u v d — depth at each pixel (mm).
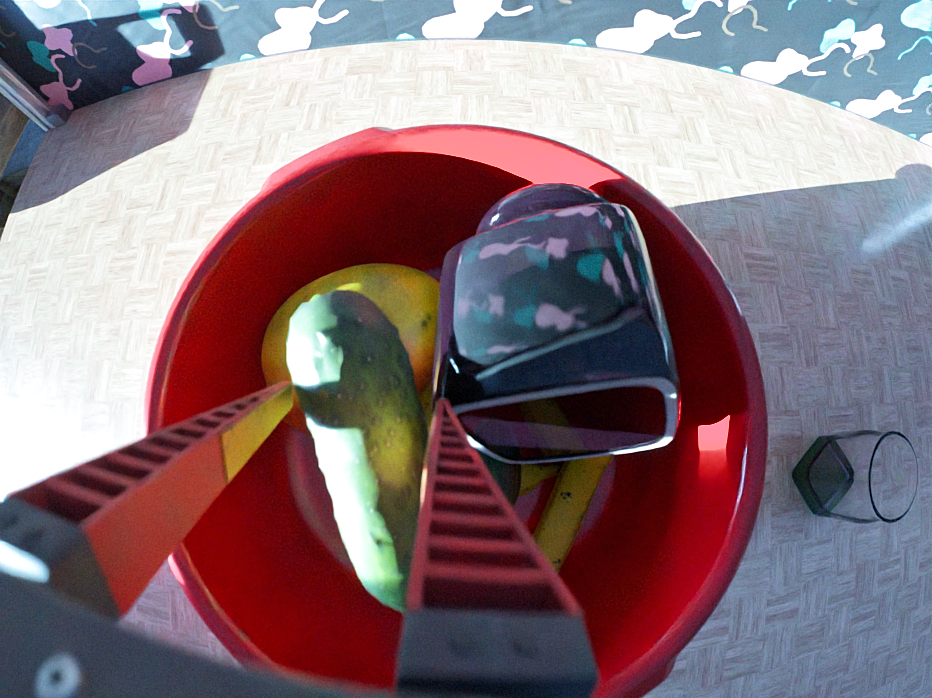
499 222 243
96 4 297
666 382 154
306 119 421
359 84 433
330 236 299
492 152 258
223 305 253
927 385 353
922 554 306
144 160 416
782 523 324
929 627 282
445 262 228
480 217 323
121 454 86
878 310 374
